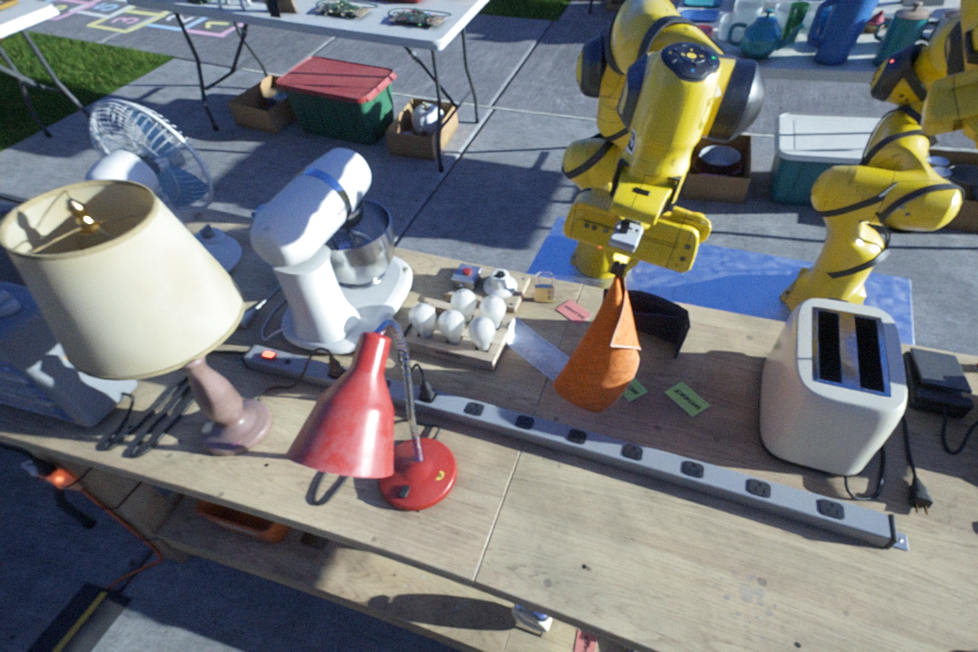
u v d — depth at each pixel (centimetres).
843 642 87.3
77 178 344.3
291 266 115.2
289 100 360.2
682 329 121.3
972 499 101.4
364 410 73.3
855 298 143.9
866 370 102.5
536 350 127.0
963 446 105.9
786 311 153.2
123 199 87.6
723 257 169.2
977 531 97.9
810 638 87.6
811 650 86.6
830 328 107.5
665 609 90.4
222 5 315.0
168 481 109.3
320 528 101.3
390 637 169.4
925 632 88.2
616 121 128.4
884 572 93.7
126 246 76.1
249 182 338.7
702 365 122.5
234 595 179.9
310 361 123.2
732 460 107.0
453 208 315.4
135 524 166.3
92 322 79.0
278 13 302.0
